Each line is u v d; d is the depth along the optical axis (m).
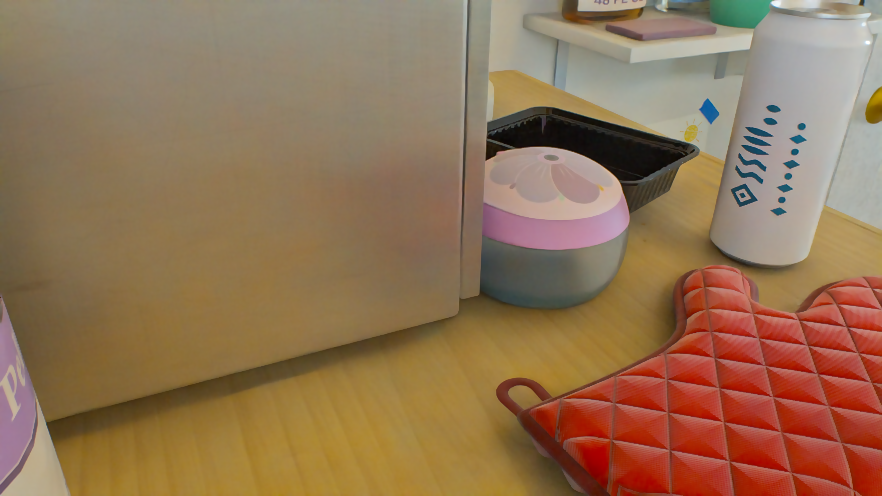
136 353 0.312
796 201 0.437
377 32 0.296
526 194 0.394
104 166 0.271
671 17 0.930
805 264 0.479
